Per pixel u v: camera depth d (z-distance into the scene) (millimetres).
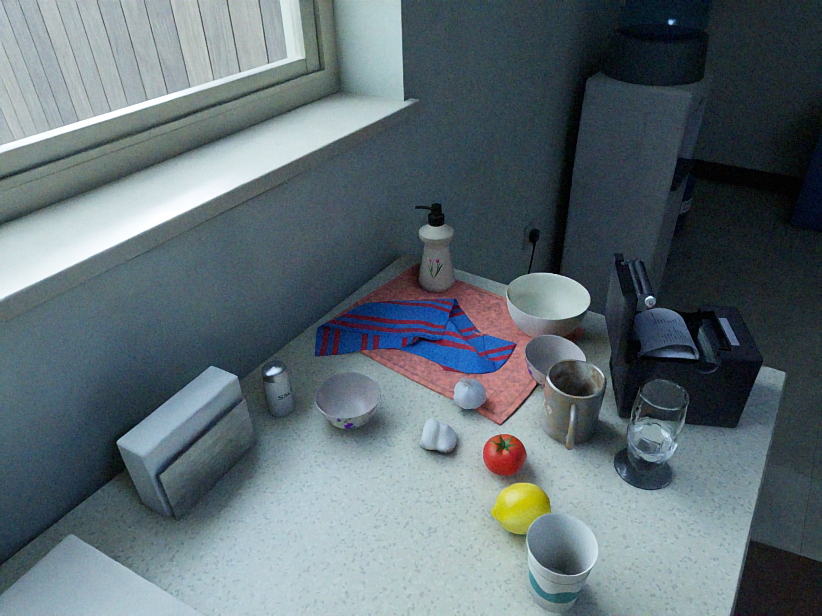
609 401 938
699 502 785
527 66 1633
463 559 726
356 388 936
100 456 840
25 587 645
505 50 1496
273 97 1119
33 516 781
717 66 3099
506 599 685
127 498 809
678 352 863
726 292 2476
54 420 765
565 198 2272
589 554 654
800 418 1900
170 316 868
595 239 2113
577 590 642
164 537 759
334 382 927
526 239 2015
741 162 3257
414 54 1178
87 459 824
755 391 950
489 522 767
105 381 810
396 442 879
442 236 1118
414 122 1250
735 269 2618
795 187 3171
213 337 953
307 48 1168
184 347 908
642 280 830
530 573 661
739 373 827
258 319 1029
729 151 3263
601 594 687
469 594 690
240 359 1021
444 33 1244
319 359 1036
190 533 763
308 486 818
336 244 1150
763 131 3129
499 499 743
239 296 974
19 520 766
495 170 1662
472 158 1522
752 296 2449
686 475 820
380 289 1203
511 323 1102
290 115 1137
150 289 826
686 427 891
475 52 1375
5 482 735
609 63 1856
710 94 3178
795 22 2840
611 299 900
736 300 2429
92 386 796
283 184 981
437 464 844
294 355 1046
